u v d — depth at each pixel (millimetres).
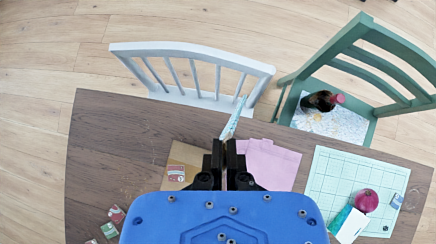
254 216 119
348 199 708
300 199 130
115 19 1286
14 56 1261
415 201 725
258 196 130
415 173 711
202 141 673
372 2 1321
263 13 1322
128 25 1298
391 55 1376
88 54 1308
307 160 690
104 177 675
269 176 681
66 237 696
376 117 969
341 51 602
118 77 1340
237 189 158
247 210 122
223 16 1317
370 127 973
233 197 129
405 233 740
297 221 118
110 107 650
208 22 1319
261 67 519
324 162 690
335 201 707
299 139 682
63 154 1384
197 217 117
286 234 111
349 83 1394
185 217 117
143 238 106
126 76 1342
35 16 1229
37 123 1346
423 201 728
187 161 674
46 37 1265
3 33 1217
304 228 115
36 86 1311
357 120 966
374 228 726
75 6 1249
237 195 130
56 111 1345
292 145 683
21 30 1234
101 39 1300
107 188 680
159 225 113
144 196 128
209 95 935
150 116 658
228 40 1339
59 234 1455
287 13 1326
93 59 1315
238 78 1371
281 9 1321
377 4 1324
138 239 106
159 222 114
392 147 1458
